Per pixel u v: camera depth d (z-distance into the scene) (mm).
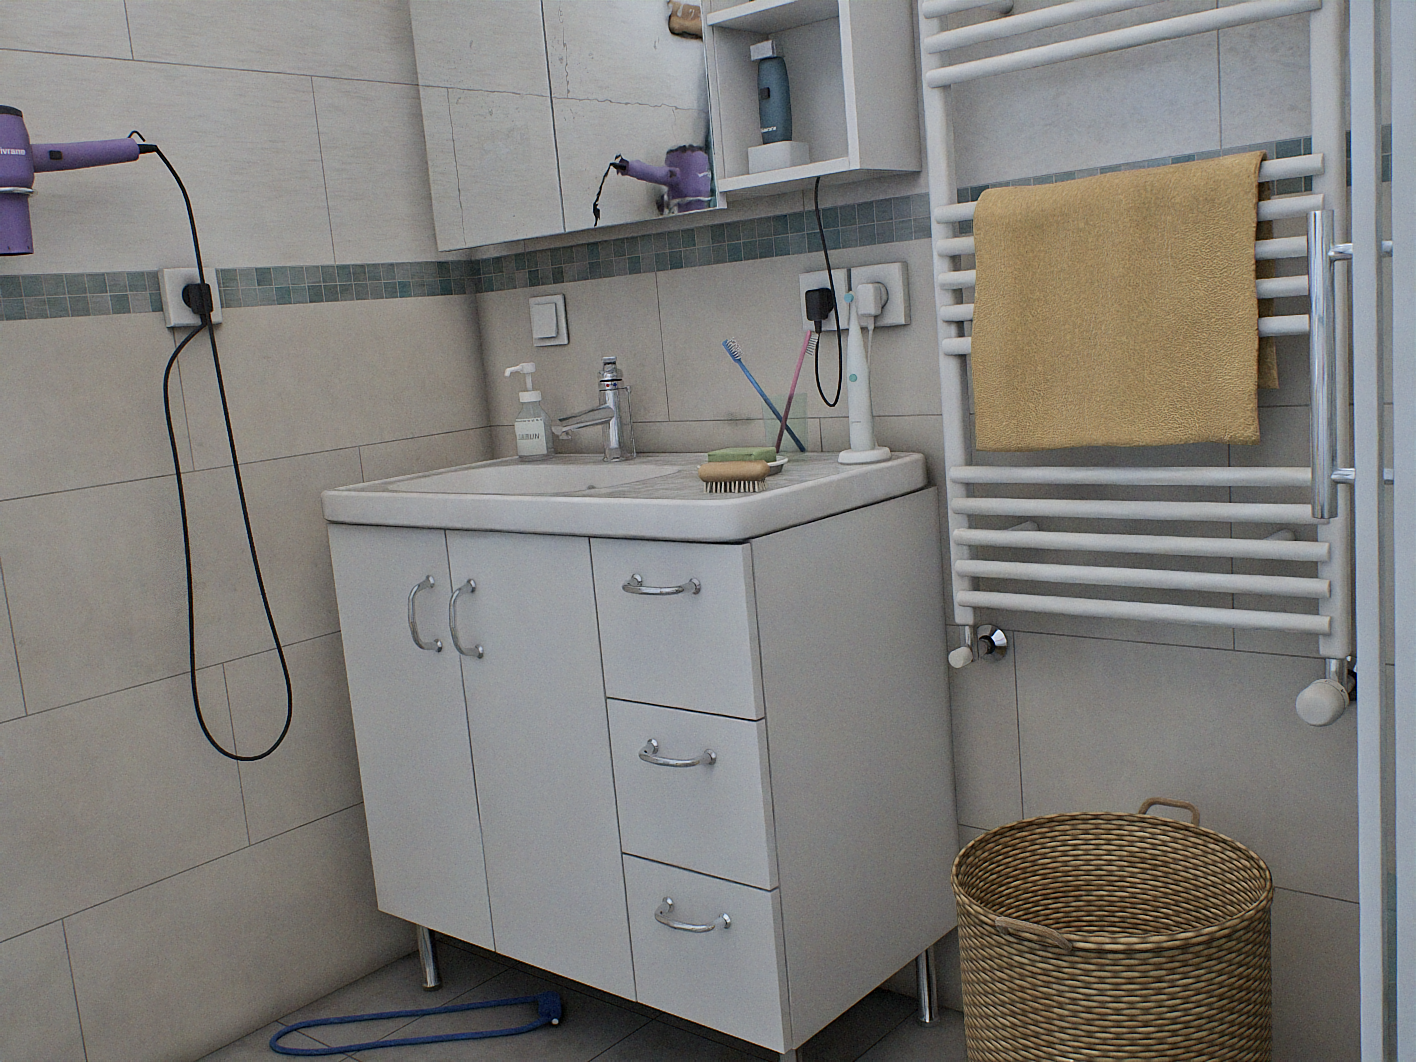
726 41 1879
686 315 2152
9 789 1876
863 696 1789
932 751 1927
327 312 2231
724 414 2138
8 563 1863
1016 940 1404
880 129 1758
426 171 2371
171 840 2059
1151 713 1763
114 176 1954
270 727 2180
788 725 1666
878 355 1934
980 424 1735
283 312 2169
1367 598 749
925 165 1832
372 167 2286
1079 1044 1383
